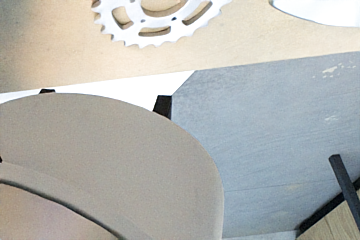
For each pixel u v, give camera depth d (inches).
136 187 3.56
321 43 11.25
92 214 2.69
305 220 130.76
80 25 9.98
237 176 100.44
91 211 2.70
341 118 82.93
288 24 10.56
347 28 10.87
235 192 108.15
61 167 3.60
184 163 4.00
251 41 10.95
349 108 80.20
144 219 3.33
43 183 2.76
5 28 9.85
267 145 89.25
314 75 70.81
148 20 9.81
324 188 111.19
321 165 99.58
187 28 10.13
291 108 78.42
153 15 9.75
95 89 18.20
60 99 4.47
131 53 10.92
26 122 4.19
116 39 10.22
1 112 4.55
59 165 3.62
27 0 9.25
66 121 4.11
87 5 9.51
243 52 11.27
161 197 3.58
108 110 4.26
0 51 10.44
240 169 97.50
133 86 18.26
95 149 3.80
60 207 2.64
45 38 10.22
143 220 3.32
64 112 4.23
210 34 10.60
